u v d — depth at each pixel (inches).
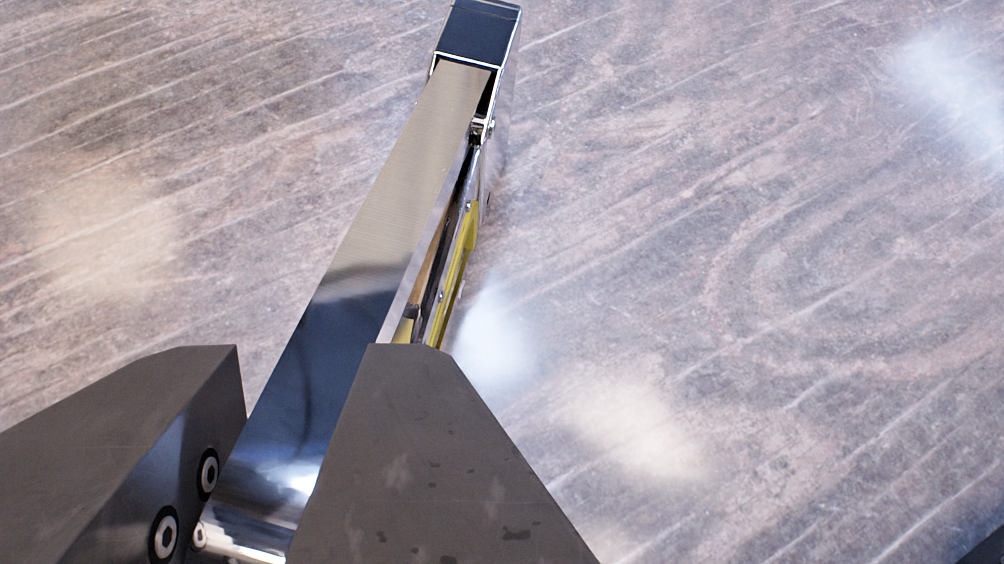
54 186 9.45
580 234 9.71
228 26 10.78
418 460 3.22
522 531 2.75
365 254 5.00
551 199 9.91
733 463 8.56
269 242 9.33
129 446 3.29
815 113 10.88
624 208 9.93
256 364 8.65
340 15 11.01
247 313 8.91
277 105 10.24
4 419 8.15
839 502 8.45
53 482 3.01
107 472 3.08
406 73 10.63
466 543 2.68
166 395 3.79
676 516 8.26
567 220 9.79
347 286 4.78
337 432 3.44
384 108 10.34
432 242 7.11
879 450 8.75
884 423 8.90
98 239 9.18
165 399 3.75
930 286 9.77
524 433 8.54
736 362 9.10
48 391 8.33
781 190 10.24
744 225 9.95
